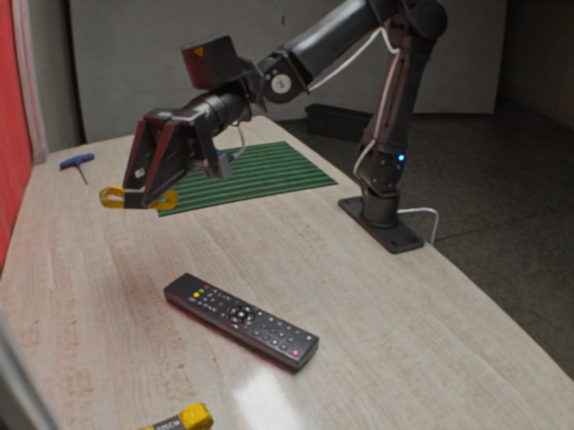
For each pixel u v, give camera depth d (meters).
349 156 2.995
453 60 3.752
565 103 4.554
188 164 0.492
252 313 0.528
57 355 0.486
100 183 0.900
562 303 1.665
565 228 2.251
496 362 0.477
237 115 0.535
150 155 0.503
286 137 1.124
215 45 0.466
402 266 0.645
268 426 0.418
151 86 2.960
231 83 0.528
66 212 0.793
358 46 3.353
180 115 0.465
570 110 4.509
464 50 3.720
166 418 0.422
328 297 0.585
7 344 0.090
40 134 1.019
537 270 1.879
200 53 0.466
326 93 3.531
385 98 0.578
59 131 2.125
